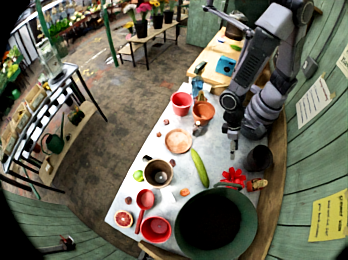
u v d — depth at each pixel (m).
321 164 0.262
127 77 2.129
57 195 0.961
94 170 1.262
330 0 0.178
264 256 0.251
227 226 0.437
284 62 0.326
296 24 0.160
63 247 0.320
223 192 0.463
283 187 0.397
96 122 1.606
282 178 0.419
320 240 0.121
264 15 0.178
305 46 0.476
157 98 1.911
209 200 0.478
